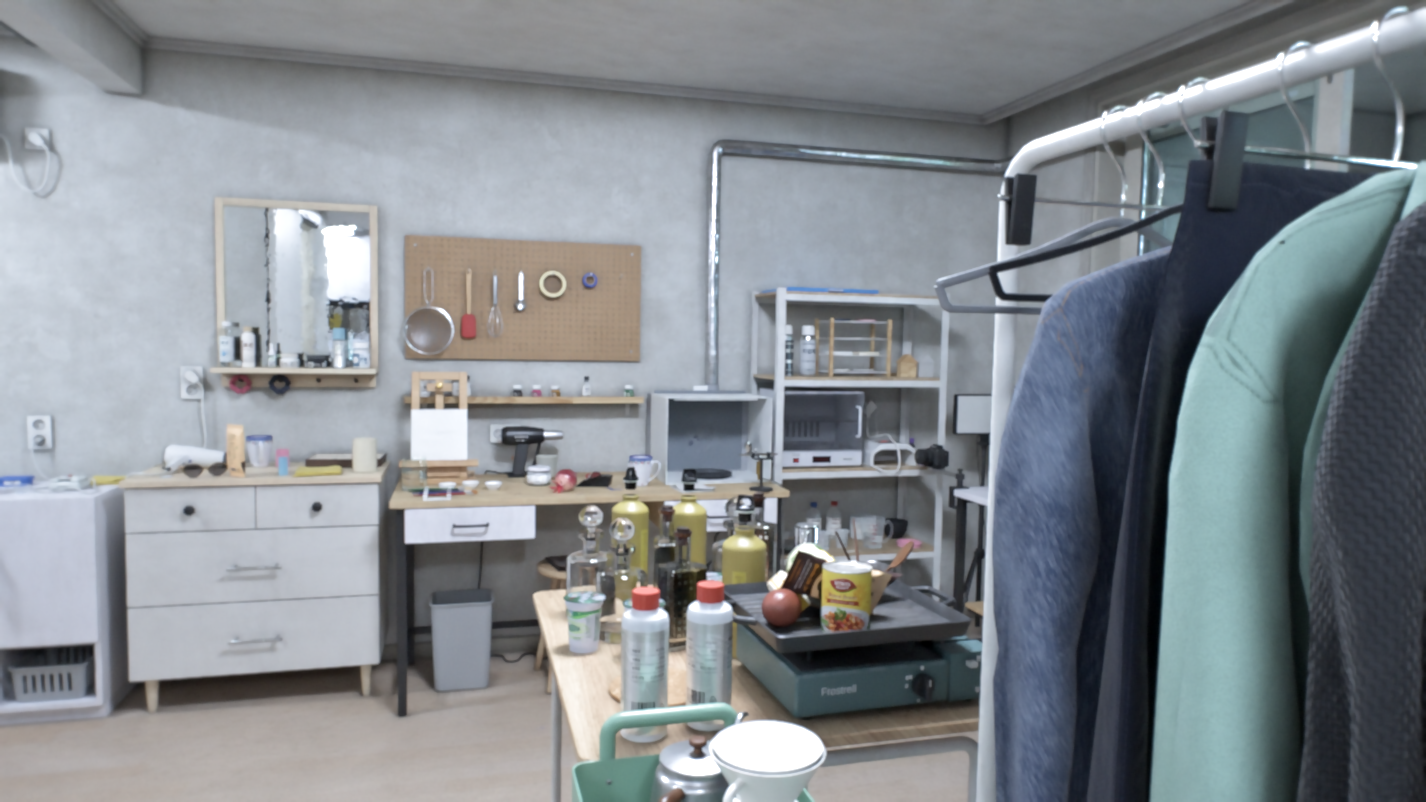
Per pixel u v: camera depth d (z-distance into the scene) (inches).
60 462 127.66
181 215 129.56
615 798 46.17
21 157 123.87
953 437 165.38
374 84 135.18
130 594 116.47
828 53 128.31
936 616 58.46
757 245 152.86
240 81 130.38
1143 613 22.68
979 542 155.85
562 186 143.57
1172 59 125.49
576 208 144.39
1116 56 127.23
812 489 158.64
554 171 143.08
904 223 159.81
